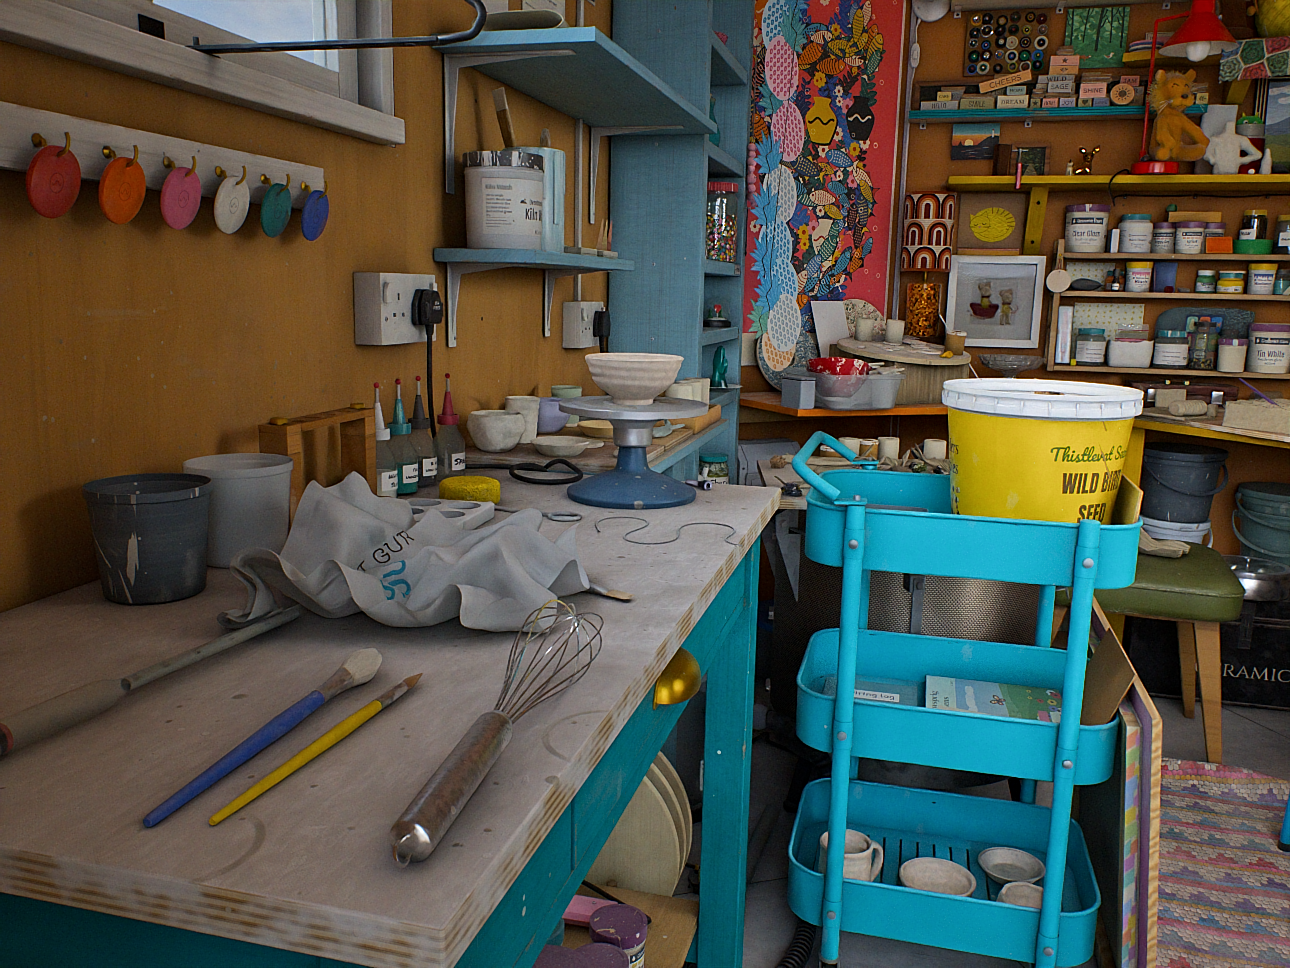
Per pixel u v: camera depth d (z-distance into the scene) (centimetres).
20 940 52.5
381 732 59.6
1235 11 267.5
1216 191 290.2
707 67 212.7
